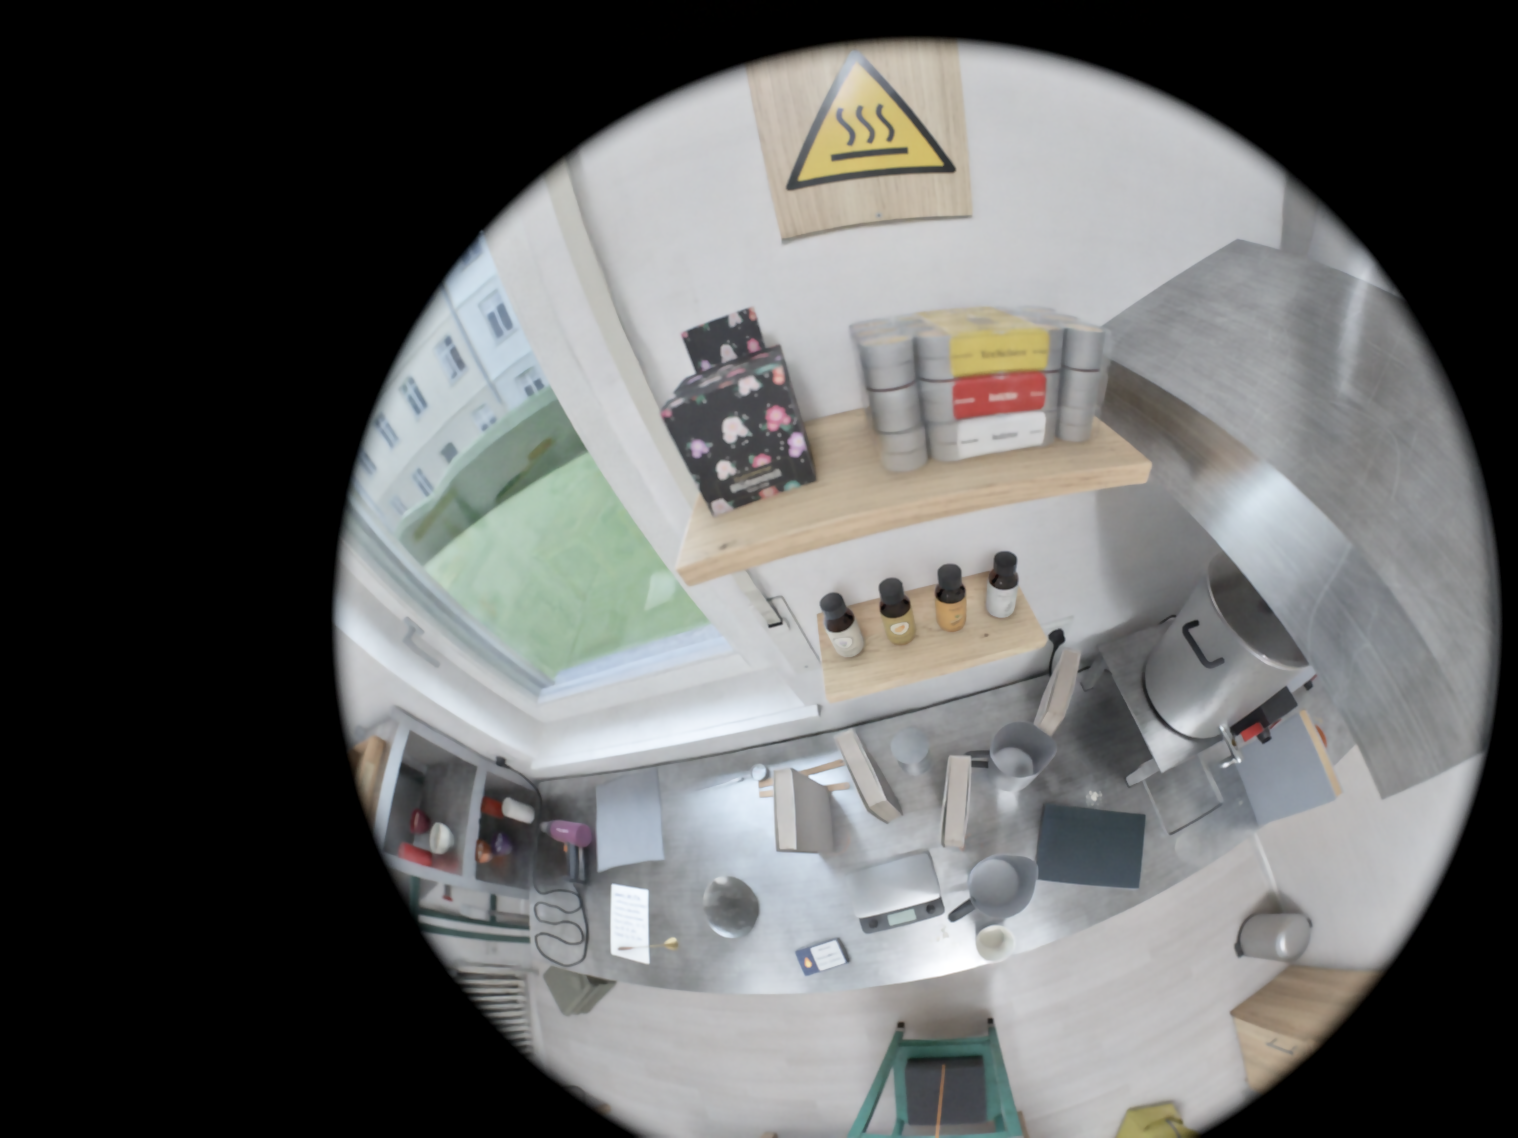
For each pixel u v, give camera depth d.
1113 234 0.246
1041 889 0.702
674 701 0.904
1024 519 0.570
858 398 0.369
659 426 0.299
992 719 0.961
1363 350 0.129
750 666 0.883
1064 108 0.132
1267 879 1.124
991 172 0.194
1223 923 1.088
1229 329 0.226
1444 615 0.086
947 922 0.682
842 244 0.237
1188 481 0.281
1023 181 0.202
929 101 0.129
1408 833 0.467
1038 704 0.971
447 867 0.460
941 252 0.259
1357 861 0.658
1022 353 0.224
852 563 0.561
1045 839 0.753
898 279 0.275
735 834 0.827
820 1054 0.969
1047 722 0.755
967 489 0.265
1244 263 0.217
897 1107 0.708
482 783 0.672
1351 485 0.143
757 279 0.243
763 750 0.963
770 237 0.215
